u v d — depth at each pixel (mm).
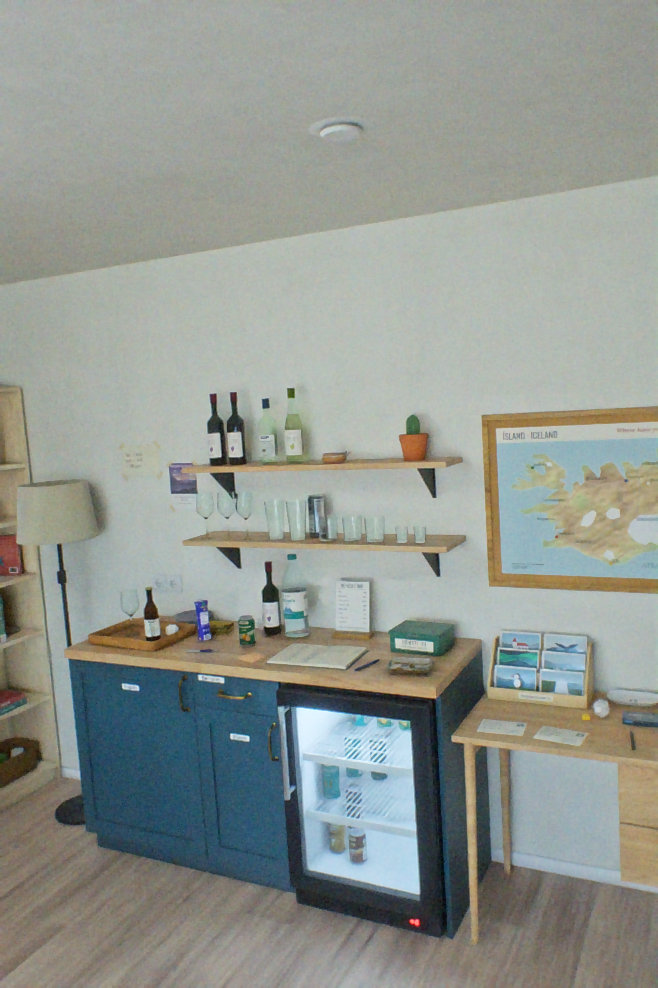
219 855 3150
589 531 2895
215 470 3335
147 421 3704
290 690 2855
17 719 4269
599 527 2878
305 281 3271
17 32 1393
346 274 3190
